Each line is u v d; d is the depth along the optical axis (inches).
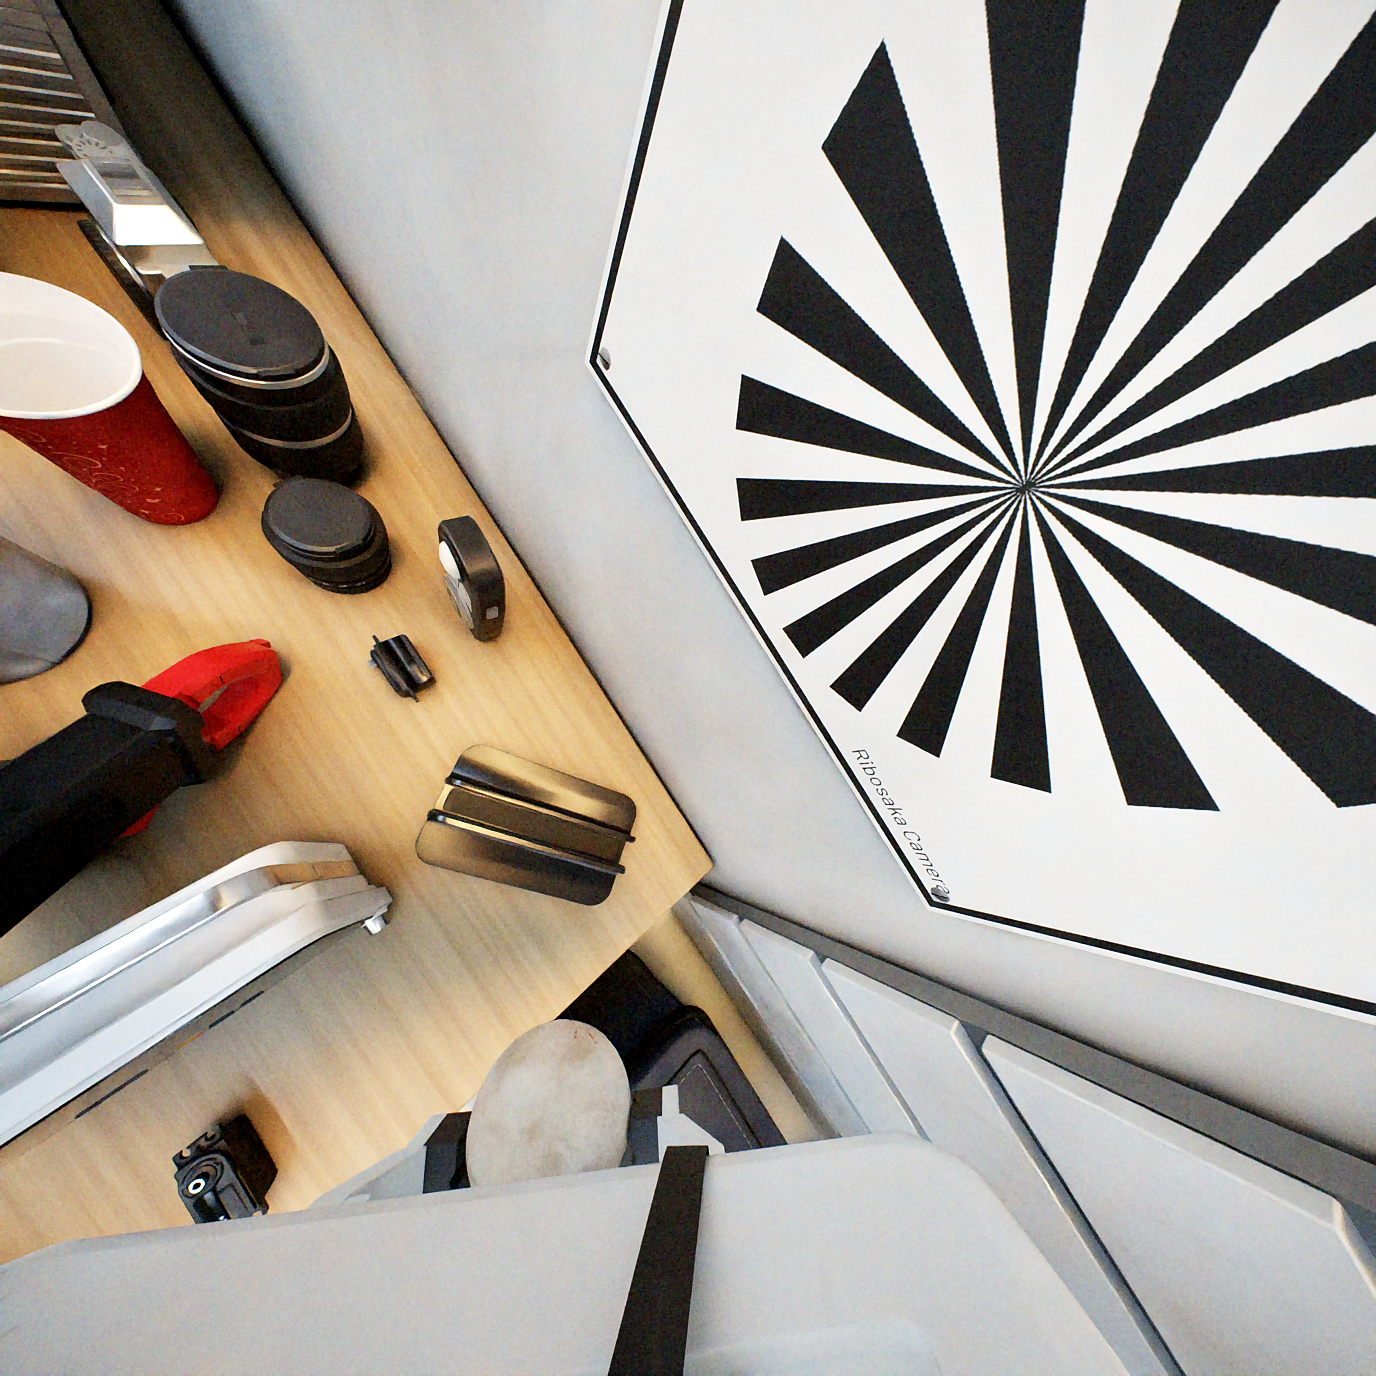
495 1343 2.42
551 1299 2.62
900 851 7.27
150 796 8.48
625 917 13.62
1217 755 3.61
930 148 3.15
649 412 6.63
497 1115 4.47
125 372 9.24
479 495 15.34
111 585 10.44
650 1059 13.00
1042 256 3.01
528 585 14.91
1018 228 3.03
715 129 4.12
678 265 5.09
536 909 12.62
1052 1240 8.50
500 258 7.91
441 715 12.79
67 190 11.56
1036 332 3.21
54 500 10.38
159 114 13.52
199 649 10.84
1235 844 3.82
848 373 4.29
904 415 4.11
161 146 13.32
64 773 7.08
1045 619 4.06
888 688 5.80
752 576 6.70
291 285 13.97
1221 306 2.59
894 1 2.95
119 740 7.67
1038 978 6.67
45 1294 2.89
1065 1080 6.18
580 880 12.94
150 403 8.84
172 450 9.71
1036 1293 2.44
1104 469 3.29
